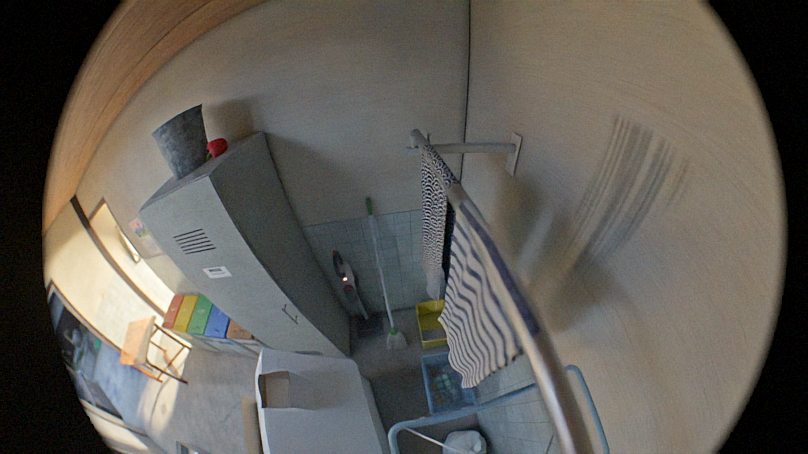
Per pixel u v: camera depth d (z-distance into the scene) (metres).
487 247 0.232
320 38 0.552
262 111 0.688
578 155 0.362
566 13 0.210
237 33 0.396
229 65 0.482
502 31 0.446
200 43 0.328
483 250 0.235
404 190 1.140
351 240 1.304
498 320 0.208
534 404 0.552
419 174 1.090
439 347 1.719
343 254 1.373
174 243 0.512
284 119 0.747
